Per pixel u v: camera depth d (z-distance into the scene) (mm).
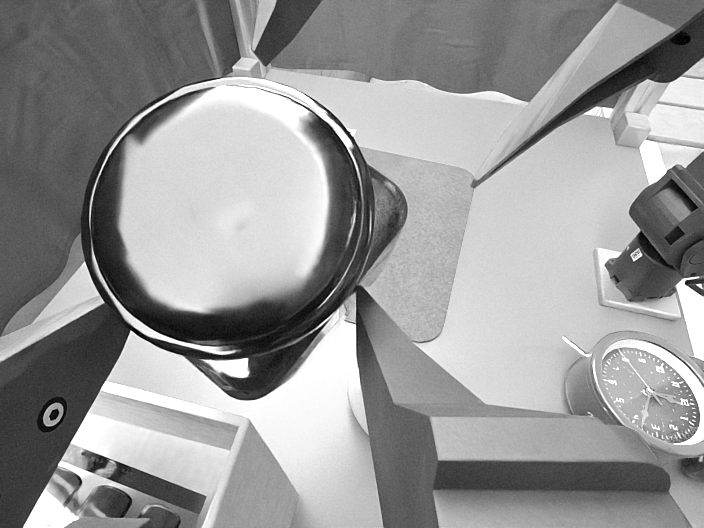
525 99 709
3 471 85
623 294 450
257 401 388
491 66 696
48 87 424
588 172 595
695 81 1355
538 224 531
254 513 204
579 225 530
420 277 474
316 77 763
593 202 556
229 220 85
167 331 82
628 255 434
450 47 673
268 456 212
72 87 442
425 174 587
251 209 86
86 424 234
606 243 511
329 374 405
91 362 108
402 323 437
